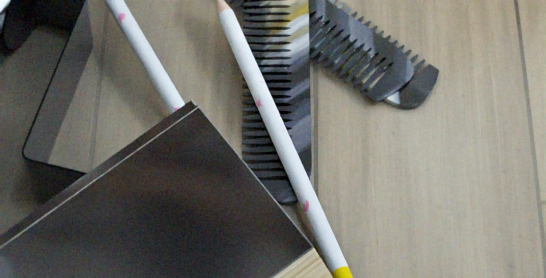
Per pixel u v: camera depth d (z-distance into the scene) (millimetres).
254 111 585
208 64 603
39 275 462
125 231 459
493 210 568
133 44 588
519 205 571
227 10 602
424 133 589
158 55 604
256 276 421
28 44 604
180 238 446
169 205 459
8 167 567
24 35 600
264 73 596
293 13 610
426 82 601
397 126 590
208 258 434
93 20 614
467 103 599
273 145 578
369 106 595
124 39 608
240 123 586
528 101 602
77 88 592
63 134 578
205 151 471
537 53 618
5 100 586
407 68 600
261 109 577
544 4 635
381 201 568
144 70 599
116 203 471
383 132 588
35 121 533
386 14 625
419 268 551
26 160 523
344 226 560
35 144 542
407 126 590
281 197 562
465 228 563
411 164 579
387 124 590
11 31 583
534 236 562
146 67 584
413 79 601
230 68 603
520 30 625
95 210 473
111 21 614
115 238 459
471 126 592
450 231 562
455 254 555
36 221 484
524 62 614
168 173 471
